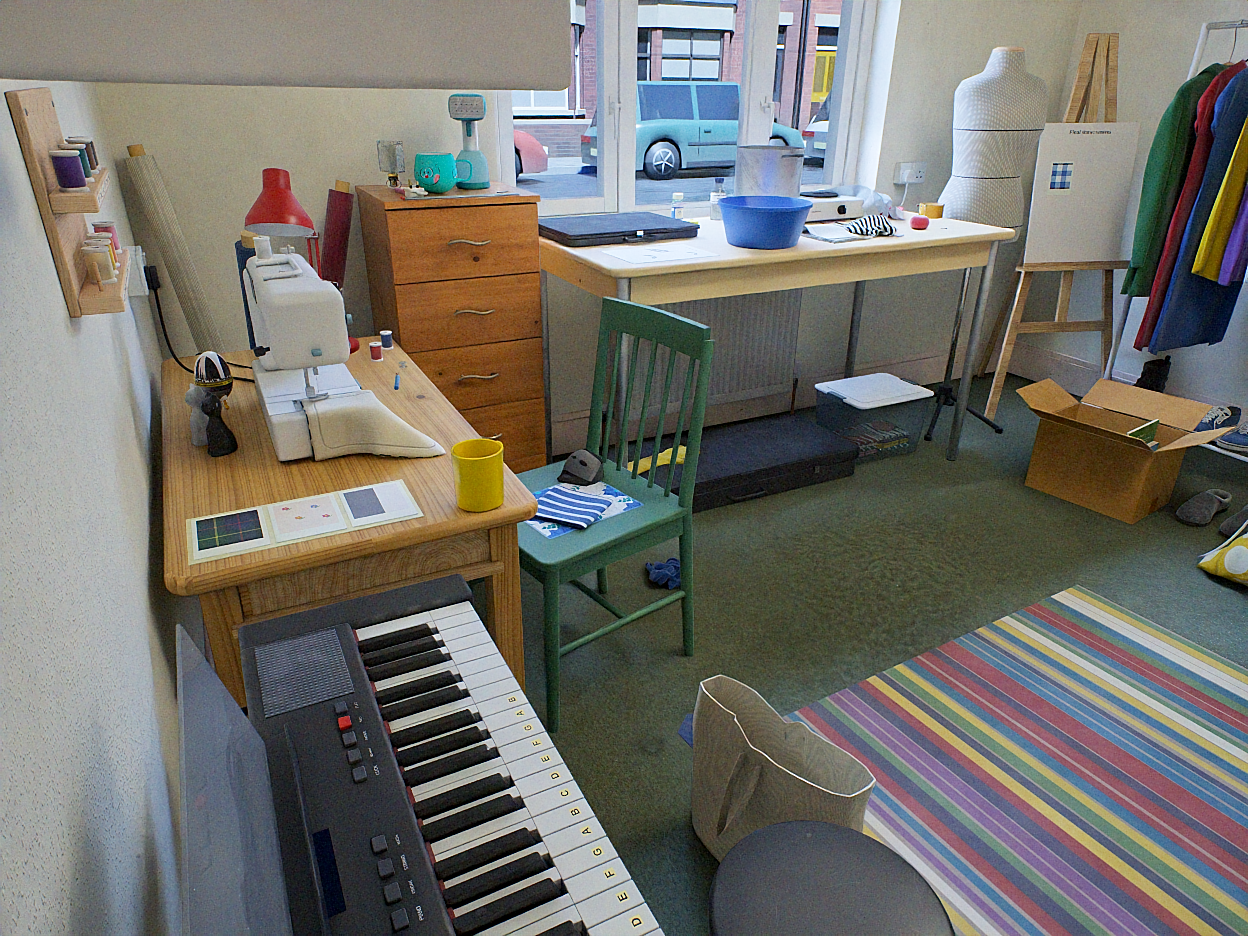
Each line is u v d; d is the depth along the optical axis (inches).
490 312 99.37
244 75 7.18
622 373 96.88
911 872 41.91
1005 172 125.65
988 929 58.35
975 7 136.68
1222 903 60.73
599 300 125.40
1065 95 152.02
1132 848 64.76
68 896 20.93
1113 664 85.04
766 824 56.10
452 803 29.31
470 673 35.94
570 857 27.51
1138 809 68.20
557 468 84.56
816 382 151.04
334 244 97.39
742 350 136.54
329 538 48.79
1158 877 62.50
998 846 64.59
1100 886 61.66
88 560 31.32
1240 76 109.12
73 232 42.39
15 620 20.91
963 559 103.73
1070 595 96.38
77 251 42.31
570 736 74.86
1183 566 102.97
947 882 61.62
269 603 49.06
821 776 56.28
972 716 77.67
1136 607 94.73
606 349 83.62
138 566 44.02
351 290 108.49
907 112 138.39
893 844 64.54
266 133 97.64
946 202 128.92
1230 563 97.06
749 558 103.32
